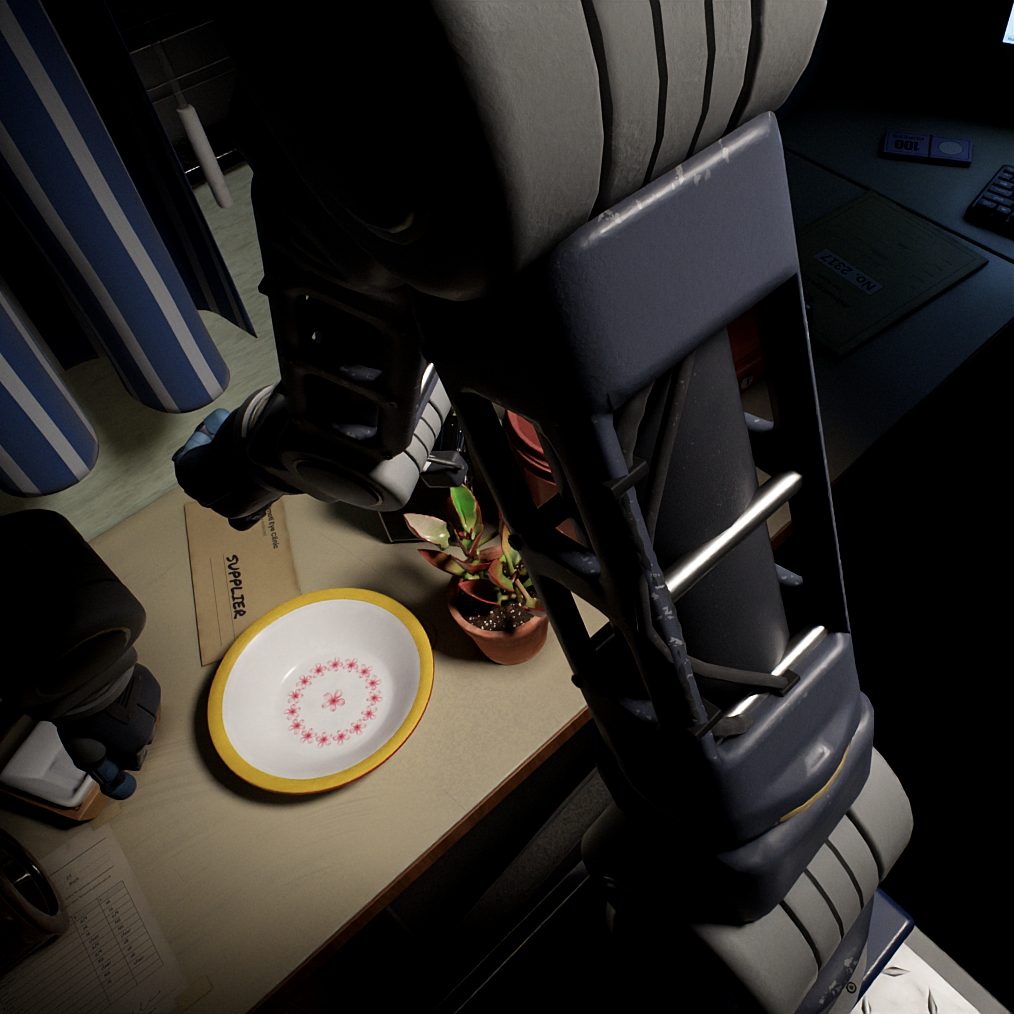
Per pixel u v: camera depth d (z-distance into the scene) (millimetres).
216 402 1101
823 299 1293
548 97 147
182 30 967
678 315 199
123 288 777
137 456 1065
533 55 143
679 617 269
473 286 179
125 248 759
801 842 329
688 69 166
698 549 252
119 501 1081
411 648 936
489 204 155
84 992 788
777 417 265
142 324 807
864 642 1826
